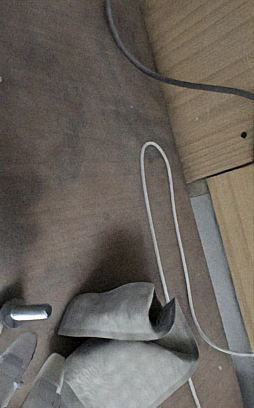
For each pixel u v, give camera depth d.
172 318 0.270
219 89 0.414
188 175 0.501
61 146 0.322
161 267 0.397
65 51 0.358
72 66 0.361
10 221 0.262
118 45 0.423
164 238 0.422
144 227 0.395
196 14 0.465
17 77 0.300
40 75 0.322
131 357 0.265
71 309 0.280
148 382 0.273
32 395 0.141
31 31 0.326
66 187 0.315
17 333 0.246
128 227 0.372
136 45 0.478
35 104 0.309
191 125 0.489
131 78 0.448
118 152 0.389
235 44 0.437
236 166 0.456
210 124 0.471
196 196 0.528
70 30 0.372
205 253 0.545
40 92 0.317
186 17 0.474
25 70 0.309
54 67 0.339
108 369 0.257
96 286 0.316
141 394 0.270
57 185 0.307
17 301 0.242
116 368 0.261
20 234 0.267
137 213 0.391
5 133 0.277
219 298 0.538
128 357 0.265
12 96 0.291
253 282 0.460
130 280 0.355
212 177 0.478
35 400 0.139
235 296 0.521
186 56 0.481
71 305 0.284
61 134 0.326
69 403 0.254
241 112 0.443
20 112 0.294
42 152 0.303
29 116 0.300
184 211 0.477
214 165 0.474
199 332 0.403
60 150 0.320
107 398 0.258
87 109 0.364
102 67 0.403
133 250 0.370
